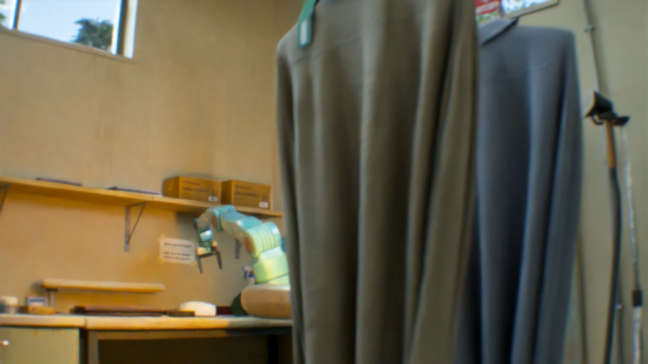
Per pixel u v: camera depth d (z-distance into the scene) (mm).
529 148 1128
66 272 2701
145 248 3014
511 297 1117
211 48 3484
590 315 2230
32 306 2119
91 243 2814
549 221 1091
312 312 933
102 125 2942
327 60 1027
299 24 1088
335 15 1030
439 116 859
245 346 3344
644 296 2084
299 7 3687
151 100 3160
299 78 1066
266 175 3636
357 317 939
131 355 2862
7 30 2628
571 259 1058
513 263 1125
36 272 2599
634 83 2206
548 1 2500
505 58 1168
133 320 2229
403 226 886
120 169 2980
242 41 3655
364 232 875
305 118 1037
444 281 781
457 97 797
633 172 2177
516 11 2612
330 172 972
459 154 792
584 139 2341
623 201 2194
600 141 2290
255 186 3288
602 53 2315
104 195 2673
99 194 2647
